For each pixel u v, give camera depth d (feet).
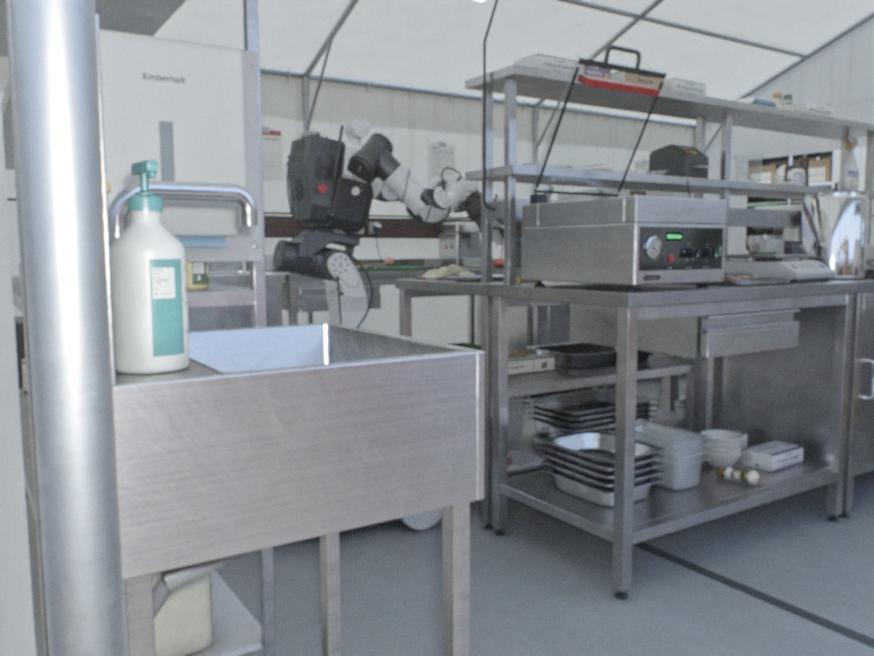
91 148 1.211
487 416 8.766
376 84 16.325
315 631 6.571
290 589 7.390
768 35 17.849
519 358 9.942
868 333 9.139
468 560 2.981
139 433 2.219
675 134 21.799
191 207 4.359
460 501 2.883
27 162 1.175
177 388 2.268
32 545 7.199
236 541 2.410
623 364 6.915
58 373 1.203
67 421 1.214
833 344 9.228
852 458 9.173
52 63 1.158
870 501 9.855
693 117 10.626
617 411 7.013
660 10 15.914
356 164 8.244
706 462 9.448
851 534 8.722
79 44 1.180
